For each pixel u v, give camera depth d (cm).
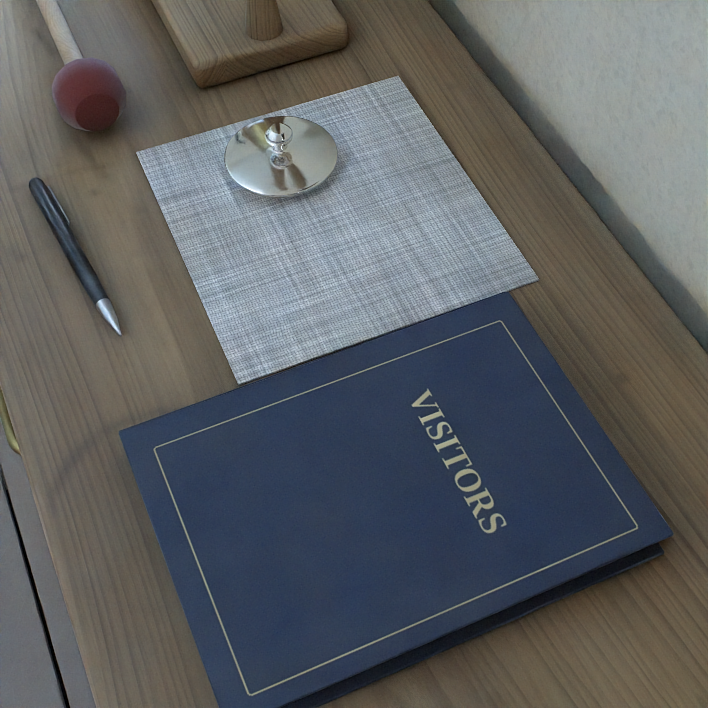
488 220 64.5
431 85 72.1
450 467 52.2
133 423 56.5
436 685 48.1
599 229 64.2
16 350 59.4
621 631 49.5
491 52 77.1
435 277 61.9
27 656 131.7
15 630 133.7
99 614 50.3
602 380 57.7
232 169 66.0
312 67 73.3
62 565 51.8
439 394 54.7
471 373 55.4
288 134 65.1
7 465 147.7
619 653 48.8
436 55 73.9
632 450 55.1
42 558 139.4
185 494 51.5
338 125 69.6
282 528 50.3
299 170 65.6
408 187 66.2
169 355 59.1
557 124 71.5
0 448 149.3
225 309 60.7
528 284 61.7
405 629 47.3
